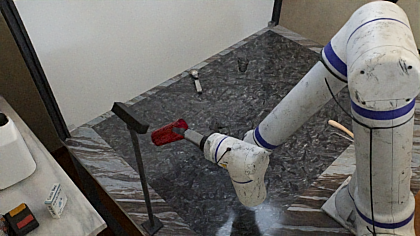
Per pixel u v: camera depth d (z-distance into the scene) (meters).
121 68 1.653
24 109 2.122
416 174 1.499
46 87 1.380
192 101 1.805
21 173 1.253
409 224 0.985
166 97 1.823
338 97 1.860
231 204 1.360
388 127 0.753
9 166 1.201
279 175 1.470
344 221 1.308
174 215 1.320
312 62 2.096
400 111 0.727
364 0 2.601
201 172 1.469
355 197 1.031
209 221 1.305
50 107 1.439
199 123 1.686
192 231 1.275
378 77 0.661
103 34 1.487
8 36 1.846
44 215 1.184
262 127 1.111
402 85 0.661
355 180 1.206
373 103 0.704
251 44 2.230
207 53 2.073
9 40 1.859
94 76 1.565
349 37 0.781
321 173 1.485
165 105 1.776
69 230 1.146
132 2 1.511
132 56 1.664
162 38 1.745
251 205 1.123
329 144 1.609
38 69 1.319
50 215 1.184
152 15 1.625
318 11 2.925
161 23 1.690
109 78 1.632
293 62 2.092
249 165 0.966
